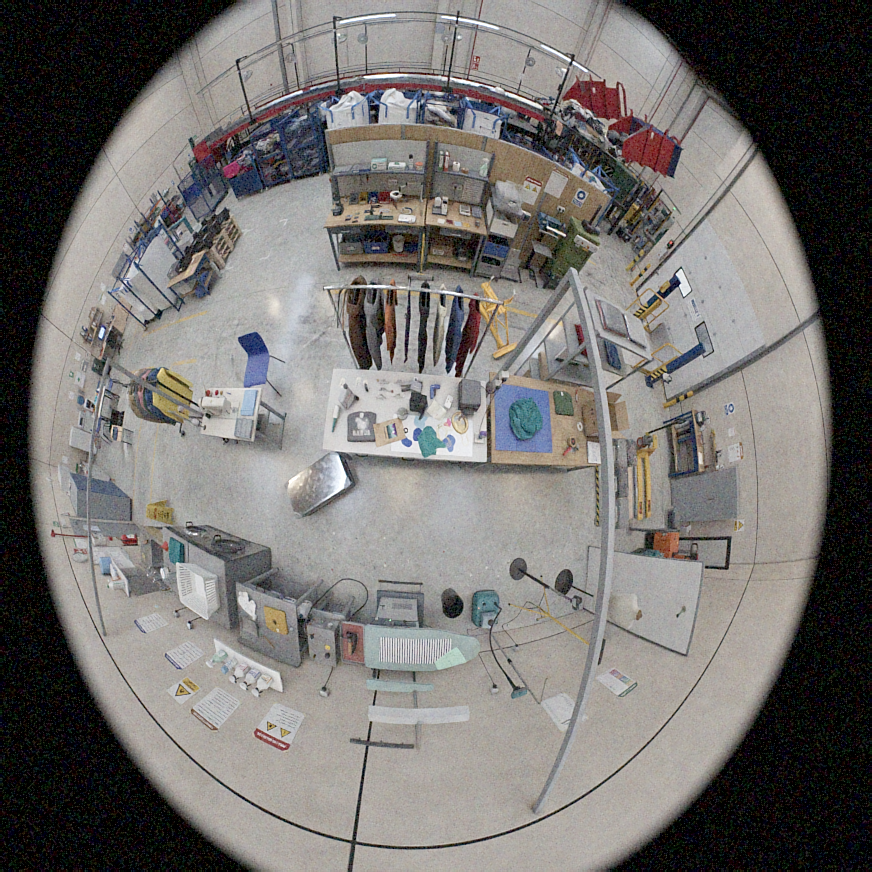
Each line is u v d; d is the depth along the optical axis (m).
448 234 2.909
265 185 3.836
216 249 2.970
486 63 3.315
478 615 2.458
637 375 3.801
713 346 2.187
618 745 0.475
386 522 2.804
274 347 3.097
